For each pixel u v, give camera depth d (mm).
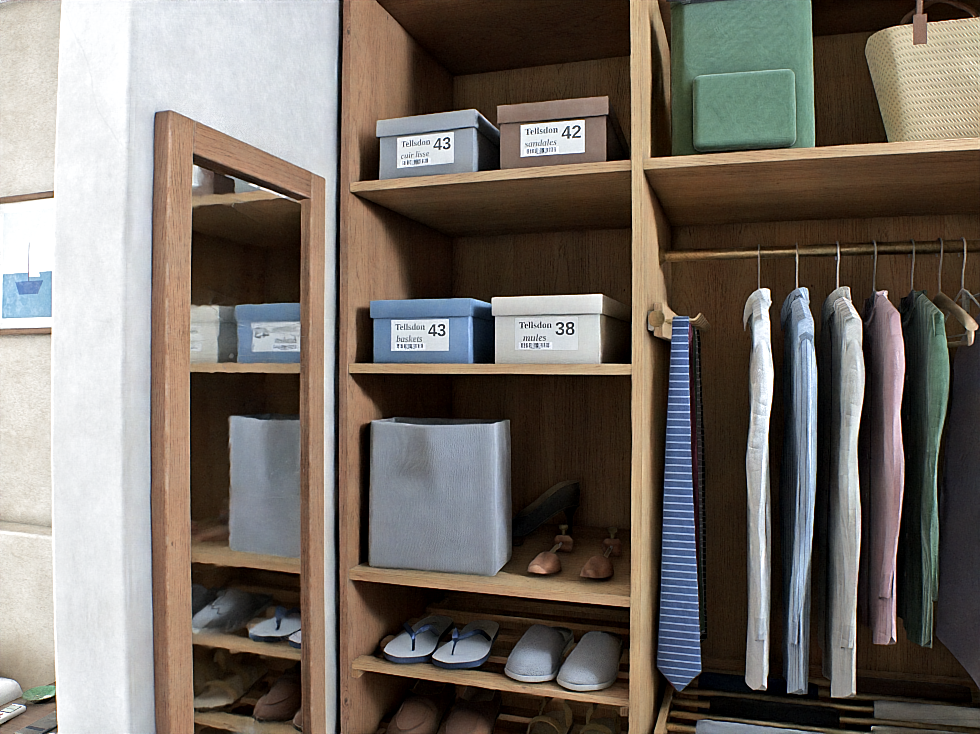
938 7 1591
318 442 1408
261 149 1284
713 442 1834
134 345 1014
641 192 1327
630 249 1899
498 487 1509
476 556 1469
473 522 1468
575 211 1697
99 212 1020
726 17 1385
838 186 1432
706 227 1841
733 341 1821
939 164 1259
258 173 1228
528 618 1791
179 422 1055
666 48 1788
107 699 1013
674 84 1428
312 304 1388
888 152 1206
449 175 1443
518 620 1798
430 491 1476
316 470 1401
